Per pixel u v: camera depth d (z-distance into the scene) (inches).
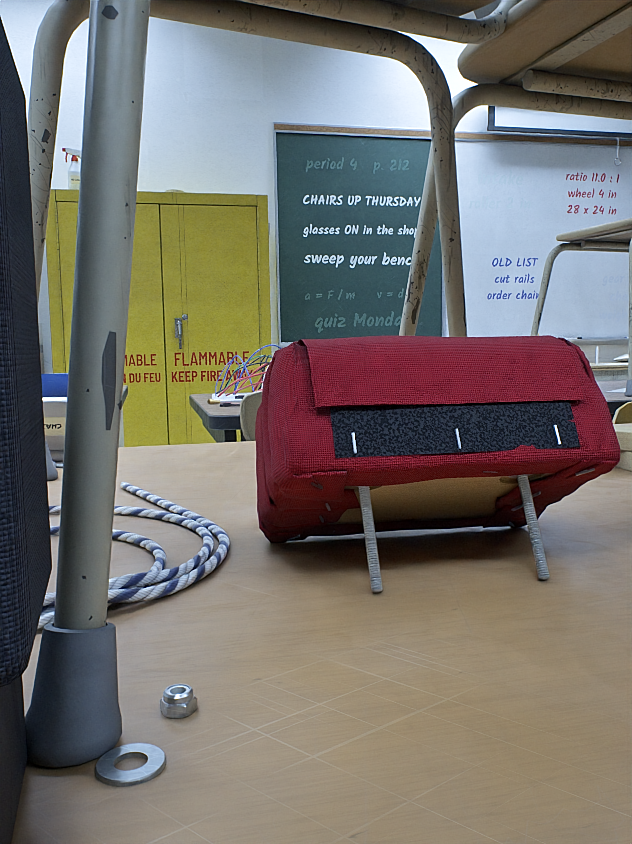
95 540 9.23
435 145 26.95
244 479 27.90
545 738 9.17
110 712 9.12
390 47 25.35
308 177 167.50
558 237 77.89
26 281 6.97
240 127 163.68
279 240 167.42
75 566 9.13
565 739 9.14
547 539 18.51
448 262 27.74
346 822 7.62
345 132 168.00
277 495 15.53
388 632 12.67
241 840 7.37
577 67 29.86
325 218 169.25
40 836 7.49
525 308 182.35
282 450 14.47
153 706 10.19
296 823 7.62
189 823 7.65
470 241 177.52
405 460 14.50
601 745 8.99
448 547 17.95
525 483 15.88
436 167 27.15
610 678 10.78
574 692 10.36
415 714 9.83
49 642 9.00
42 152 21.53
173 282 145.99
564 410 15.39
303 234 168.49
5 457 5.68
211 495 24.95
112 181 9.54
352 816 7.72
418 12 23.70
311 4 22.21
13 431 5.77
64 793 8.21
